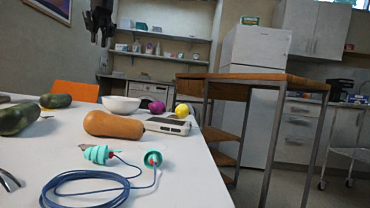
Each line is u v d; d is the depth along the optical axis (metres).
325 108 1.115
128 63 3.355
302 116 2.115
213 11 3.257
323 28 2.250
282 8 2.293
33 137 0.359
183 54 3.142
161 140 0.441
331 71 2.623
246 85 1.569
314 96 2.661
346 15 2.233
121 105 0.647
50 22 1.694
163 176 0.269
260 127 2.058
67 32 1.953
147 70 3.368
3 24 1.264
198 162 0.336
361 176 2.267
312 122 2.123
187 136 0.505
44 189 0.191
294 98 2.063
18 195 0.192
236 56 1.973
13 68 1.380
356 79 2.635
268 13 2.545
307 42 2.268
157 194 0.224
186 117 0.821
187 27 3.286
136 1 3.238
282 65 1.984
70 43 2.027
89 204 0.192
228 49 2.169
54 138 0.368
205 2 3.240
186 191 0.238
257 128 2.059
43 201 0.188
